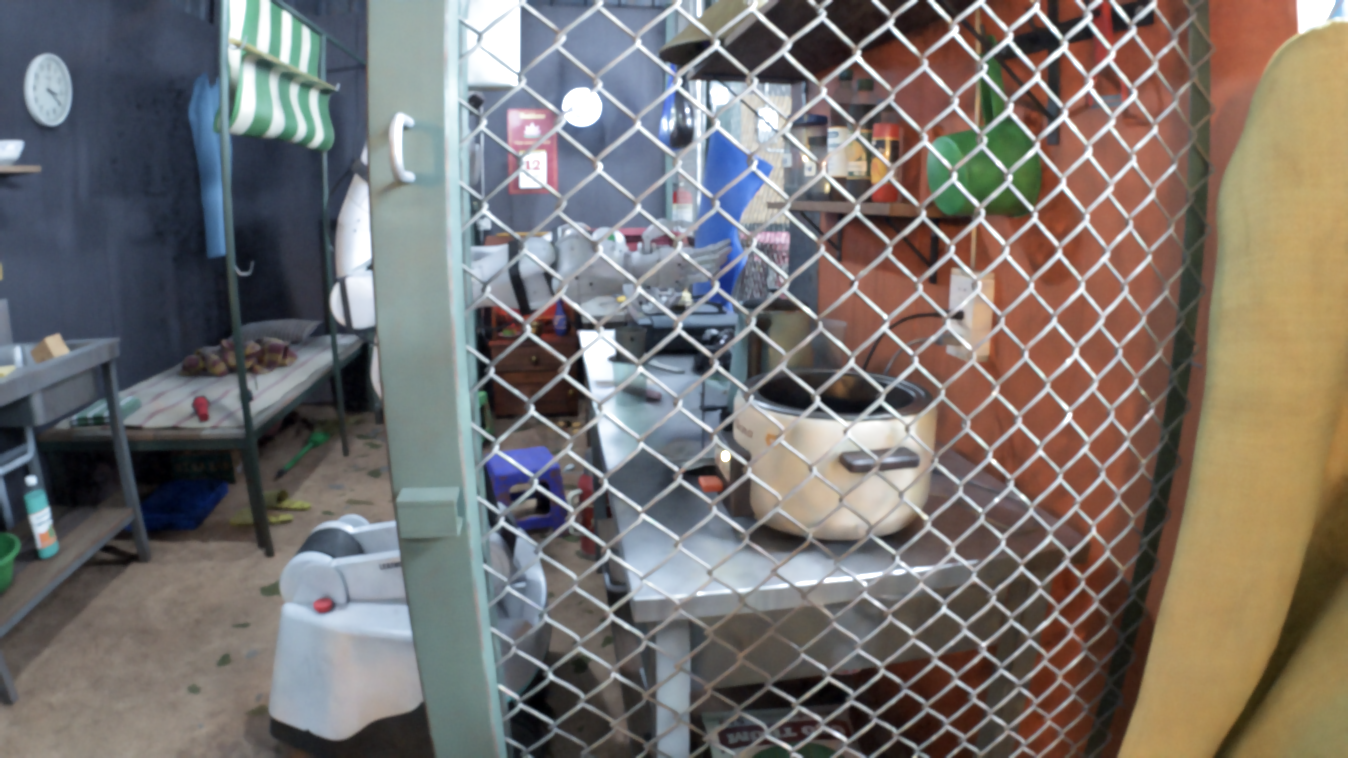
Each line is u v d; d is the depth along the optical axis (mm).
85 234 2492
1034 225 972
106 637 1742
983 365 1126
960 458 1118
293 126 2501
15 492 1999
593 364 1781
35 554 1747
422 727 1329
